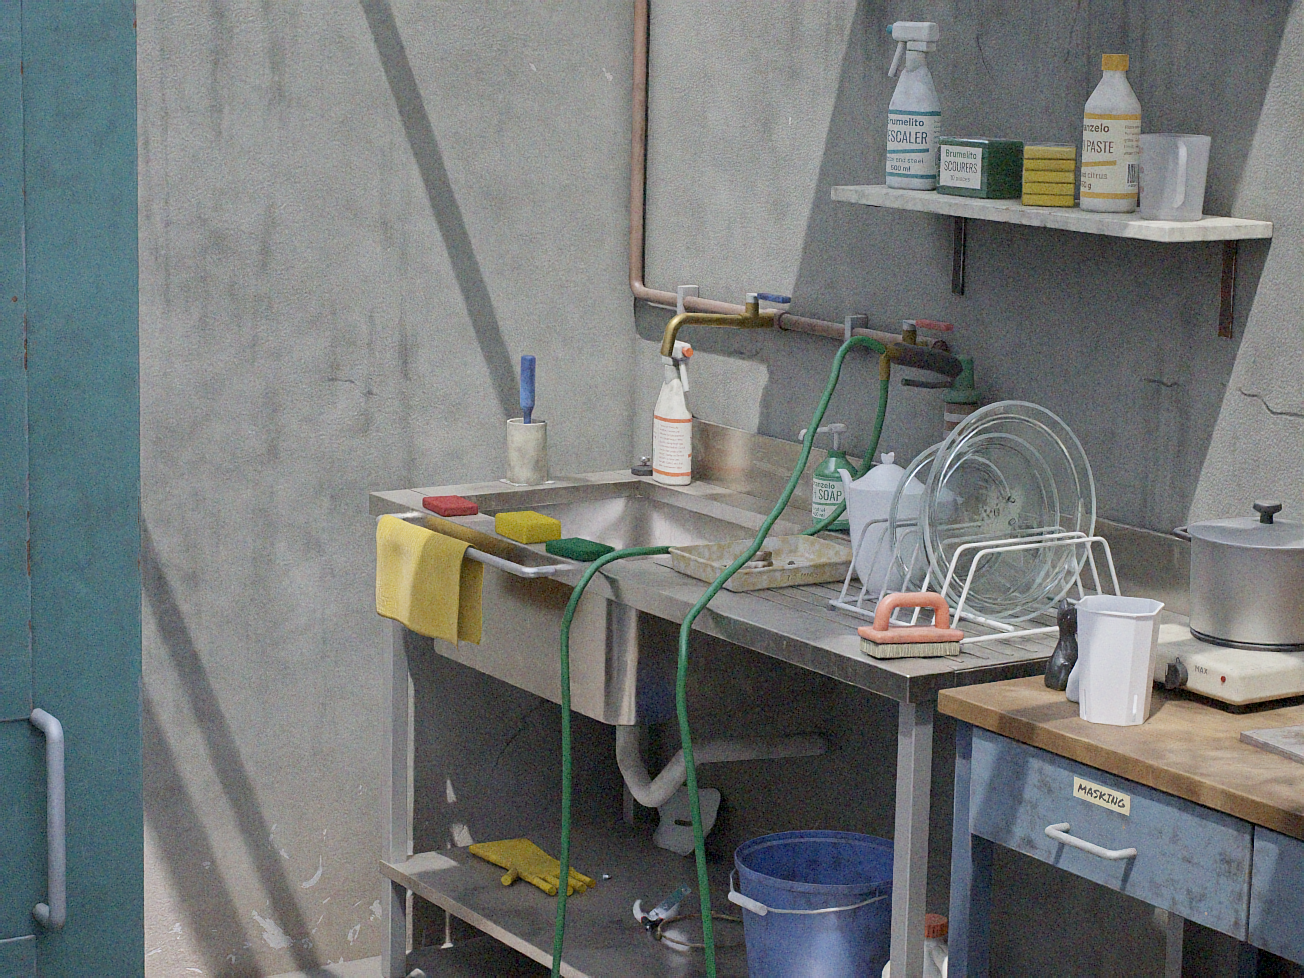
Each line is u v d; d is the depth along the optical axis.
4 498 2.541
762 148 5.054
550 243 5.309
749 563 4.507
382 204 5.108
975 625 4.164
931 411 4.718
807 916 4.322
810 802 5.084
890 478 4.300
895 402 4.795
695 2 5.191
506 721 5.419
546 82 5.251
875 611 4.154
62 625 2.592
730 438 5.183
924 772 3.899
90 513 2.589
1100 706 3.604
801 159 4.961
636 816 5.459
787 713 5.122
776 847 4.549
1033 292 4.485
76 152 2.529
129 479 2.603
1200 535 3.774
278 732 5.160
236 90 4.923
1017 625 4.160
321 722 5.204
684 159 5.259
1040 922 4.587
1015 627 4.157
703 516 5.134
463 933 5.440
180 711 5.048
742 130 5.100
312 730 5.197
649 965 4.684
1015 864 4.628
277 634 5.128
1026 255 4.492
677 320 4.897
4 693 2.570
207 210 4.929
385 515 4.932
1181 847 3.417
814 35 4.904
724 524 5.081
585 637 4.647
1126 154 4.133
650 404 5.415
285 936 5.233
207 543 5.026
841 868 4.568
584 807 5.546
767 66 5.023
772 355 5.077
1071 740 3.553
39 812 2.609
